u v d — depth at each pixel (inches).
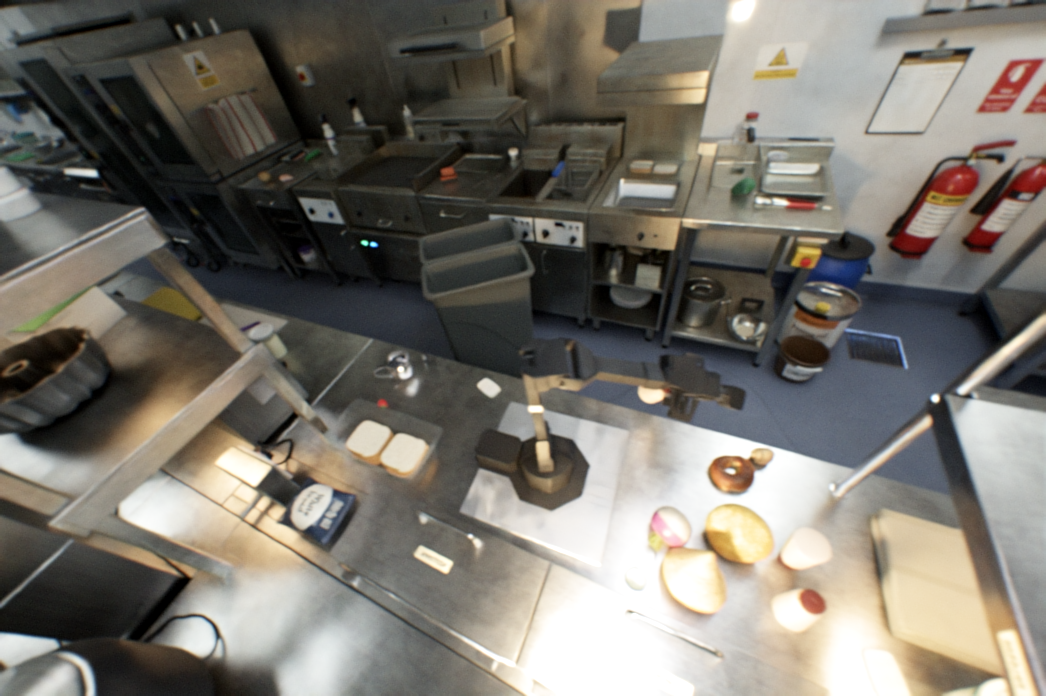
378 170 109.96
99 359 32.84
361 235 111.16
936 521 31.93
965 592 27.42
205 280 152.80
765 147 79.99
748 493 35.56
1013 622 16.43
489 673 29.80
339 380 53.48
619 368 27.32
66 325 36.33
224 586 36.62
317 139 136.52
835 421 75.44
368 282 134.50
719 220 67.10
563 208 78.23
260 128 118.51
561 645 28.84
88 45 109.41
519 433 42.78
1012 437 21.26
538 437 33.16
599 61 85.25
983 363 21.74
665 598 30.99
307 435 47.66
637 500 36.57
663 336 97.25
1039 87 62.70
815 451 72.00
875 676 26.03
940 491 64.45
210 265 153.10
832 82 72.31
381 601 33.81
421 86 106.59
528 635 29.55
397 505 38.30
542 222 82.06
